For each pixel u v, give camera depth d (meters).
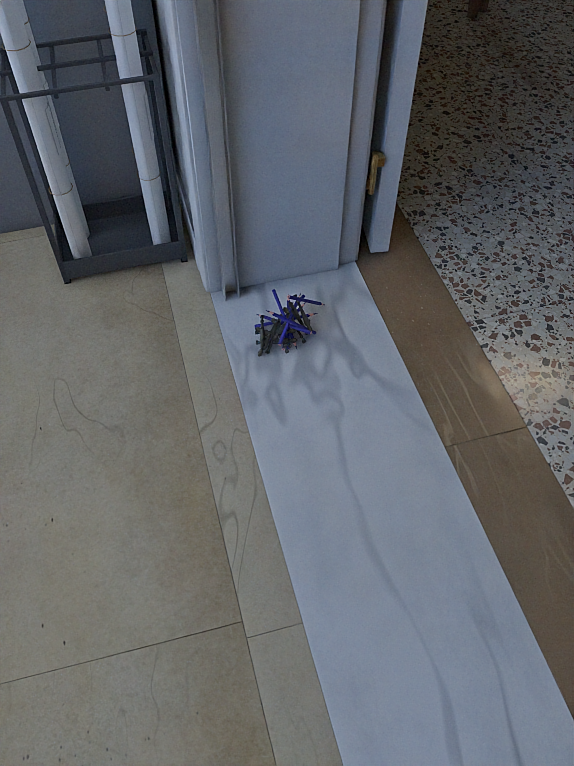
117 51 1.090
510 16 2.154
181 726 0.889
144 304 1.361
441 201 1.565
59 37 1.204
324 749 0.873
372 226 1.398
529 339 1.306
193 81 1.018
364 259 1.443
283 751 0.871
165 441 1.163
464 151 1.688
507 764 0.861
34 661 0.939
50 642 0.955
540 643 0.955
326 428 1.180
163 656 0.945
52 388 1.232
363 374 1.253
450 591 1.002
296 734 0.884
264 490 1.106
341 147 1.184
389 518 1.075
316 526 1.067
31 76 1.076
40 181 1.421
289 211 1.267
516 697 0.911
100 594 0.999
